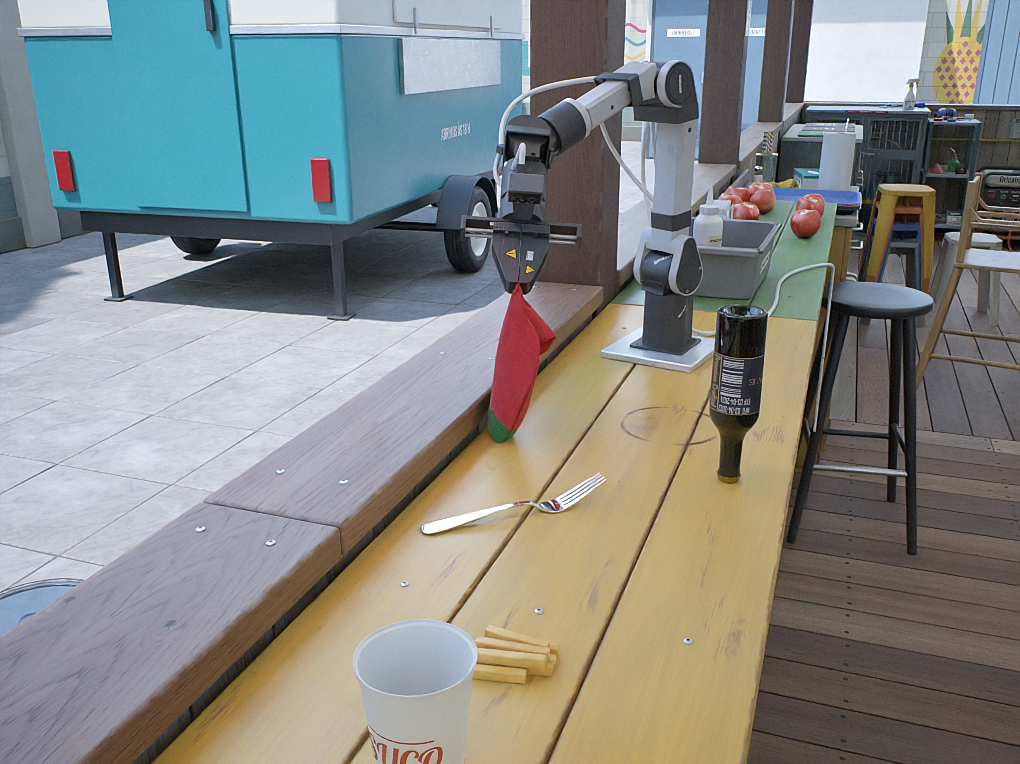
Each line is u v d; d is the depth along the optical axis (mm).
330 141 4635
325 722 671
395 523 954
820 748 1970
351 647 756
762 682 2176
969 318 5103
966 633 2355
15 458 3402
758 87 11853
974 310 5258
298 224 4898
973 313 5199
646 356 1430
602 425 1200
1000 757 1943
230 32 4587
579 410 1251
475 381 1215
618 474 1061
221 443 3524
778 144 5547
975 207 4046
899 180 6975
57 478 3243
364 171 4834
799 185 3520
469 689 573
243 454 3427
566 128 1208
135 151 4961
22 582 2605
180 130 4839
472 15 6091
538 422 1211
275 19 4507
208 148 4826
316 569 812
